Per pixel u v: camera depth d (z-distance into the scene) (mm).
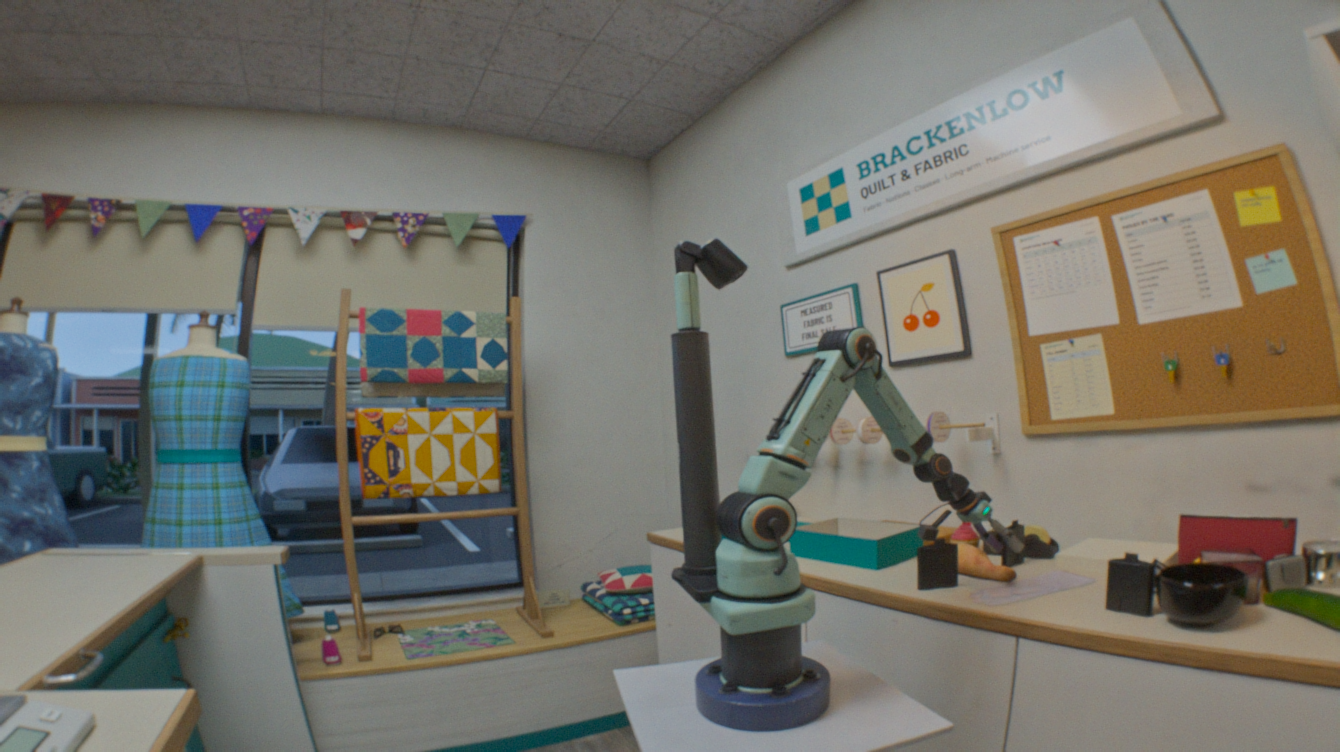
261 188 1761
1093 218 960
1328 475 592
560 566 2196
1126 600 600
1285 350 658
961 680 725
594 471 2333
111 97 1391
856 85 1511
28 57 1030
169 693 426
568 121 2234
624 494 2387
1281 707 350
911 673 808
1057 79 966
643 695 666
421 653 1528
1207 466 782
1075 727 555
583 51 1740
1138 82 815
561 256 2382
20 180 1238
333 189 1910
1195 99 726
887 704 586
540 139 2374
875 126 1465
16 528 971
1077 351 1010
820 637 998
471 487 1806
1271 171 642
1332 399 588
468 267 2237
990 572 859
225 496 1371
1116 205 914
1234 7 620
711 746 525
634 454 2437
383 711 1363
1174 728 445
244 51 1391
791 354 1781
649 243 2617
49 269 1354
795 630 614
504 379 1921
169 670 937
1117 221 916
